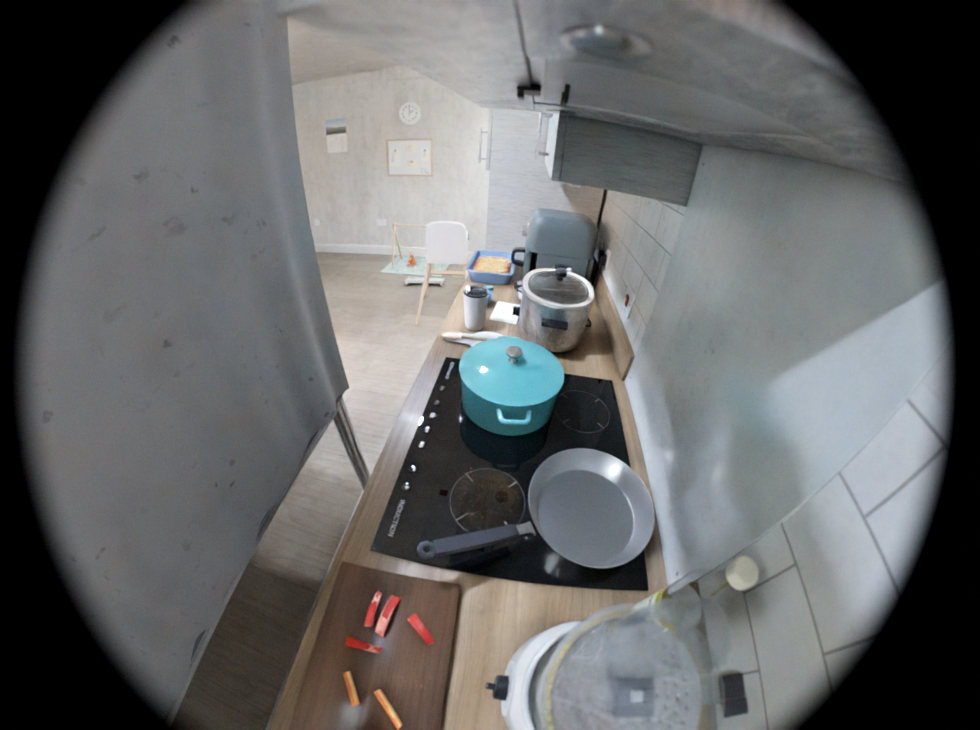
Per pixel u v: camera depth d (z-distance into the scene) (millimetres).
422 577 484
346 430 1052
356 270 3758
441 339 1033
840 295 225
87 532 222
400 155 3372
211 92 317
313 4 84
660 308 713
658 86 208
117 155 215
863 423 188
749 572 239
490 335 1034
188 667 342
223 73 317
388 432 1859
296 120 3156
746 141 305
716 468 421
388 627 403
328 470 1619
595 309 1266
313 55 1914
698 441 486
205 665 779
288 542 1281
